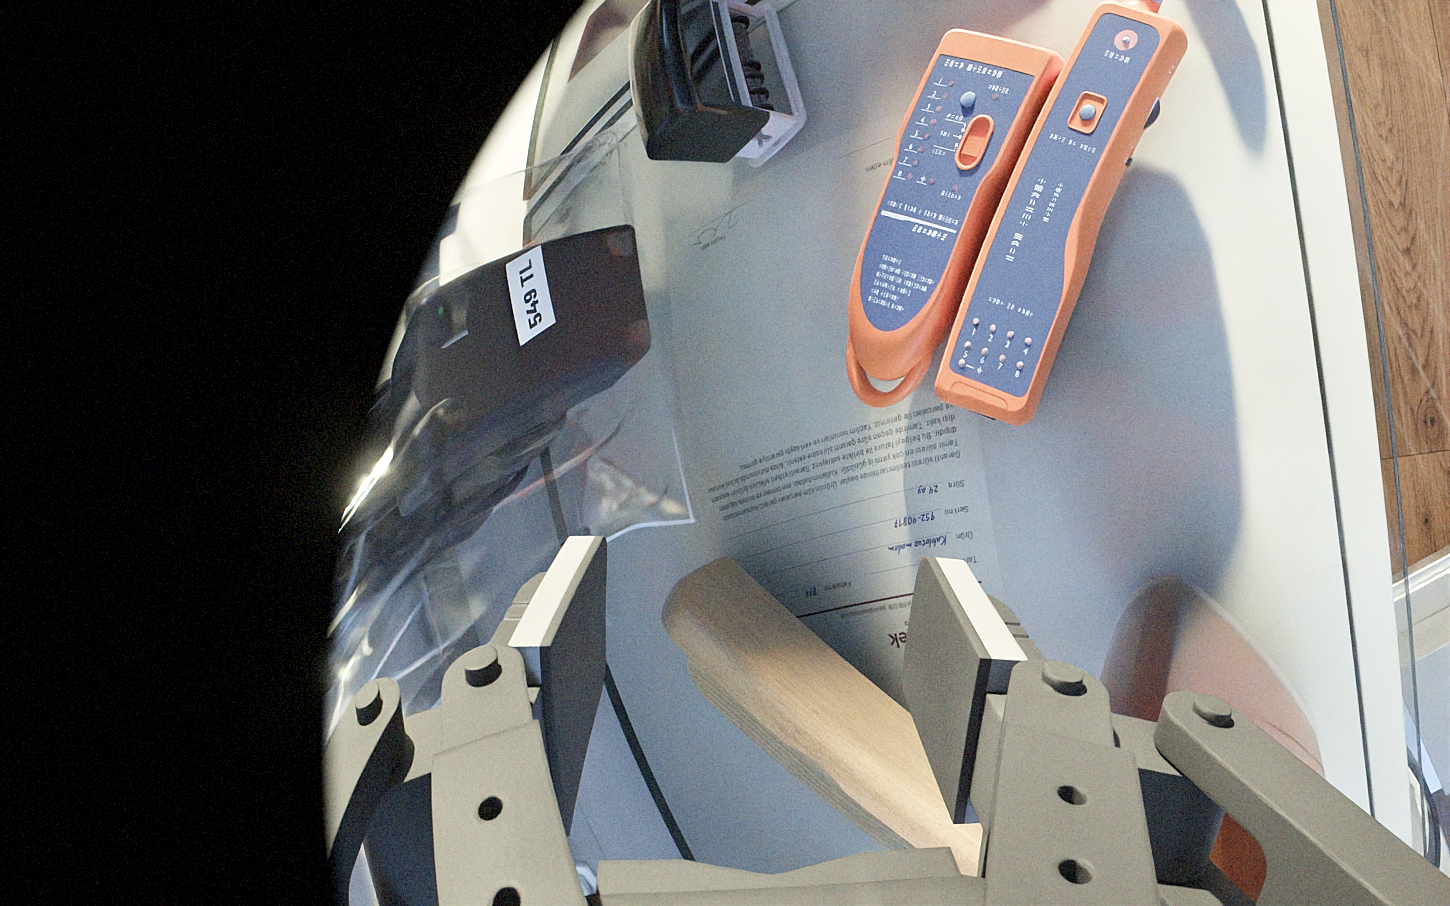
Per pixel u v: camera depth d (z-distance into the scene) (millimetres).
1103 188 186
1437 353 1146
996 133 168
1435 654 1131
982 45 151
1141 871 52
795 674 223
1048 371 219
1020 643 101
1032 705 77
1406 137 962
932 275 187
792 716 215
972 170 173
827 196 191
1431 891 77
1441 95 925
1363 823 84
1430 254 1063
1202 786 86
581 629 58
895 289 186
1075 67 162
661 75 85
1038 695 79
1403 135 960
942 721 95
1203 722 90
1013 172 177
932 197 174
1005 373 208
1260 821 81
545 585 51
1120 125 175
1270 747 92
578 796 252
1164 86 177
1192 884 97
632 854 293
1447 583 1186
